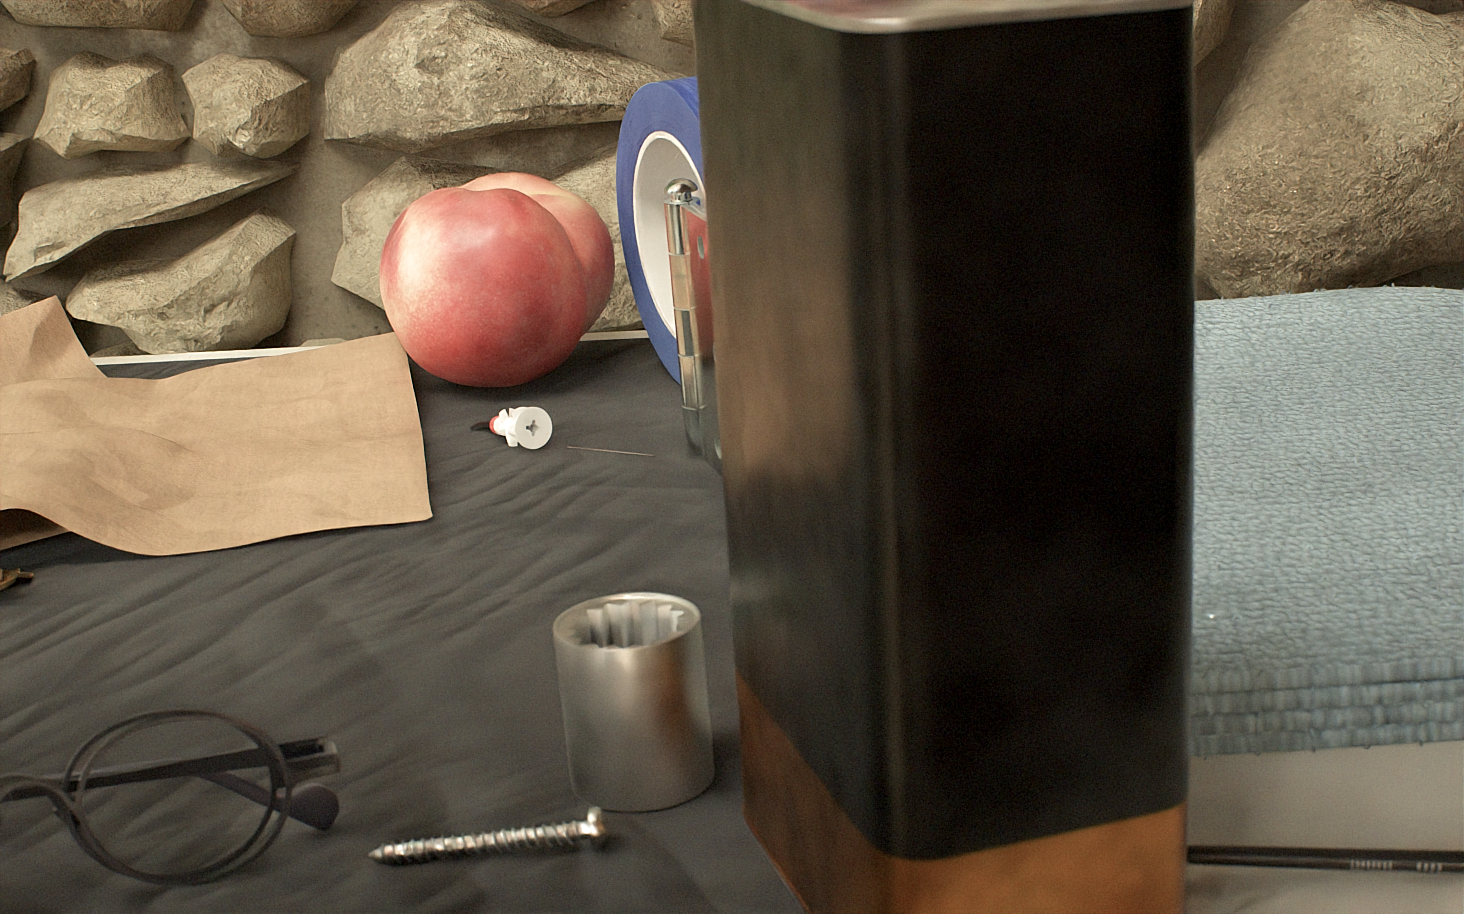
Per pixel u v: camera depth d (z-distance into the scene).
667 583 0.632
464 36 1.066
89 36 1.154
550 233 0.803
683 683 0.493
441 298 0.796
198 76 1.125
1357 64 1.024
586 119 1.088
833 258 0.368
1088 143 0.357
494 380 0.819
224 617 0.634
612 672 0.487
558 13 1.089
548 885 0.469
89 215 1.127
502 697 0.565
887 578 0.375
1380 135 1.021
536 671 0.580
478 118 1.071
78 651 0.617
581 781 0.503
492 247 0.791
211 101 1.114
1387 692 0.494
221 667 0.598
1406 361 0.707
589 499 0.707
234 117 1.105
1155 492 0.381
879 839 0.395
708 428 0.722
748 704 0.470
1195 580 0.550
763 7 0.385
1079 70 0.353
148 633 0.626
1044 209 0.359
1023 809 0.393
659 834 0.487
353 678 0.584
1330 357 0.720
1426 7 1.061
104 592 0.661
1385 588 0.534
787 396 0.407
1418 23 1.037
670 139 0.777
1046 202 0.358
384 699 0.570
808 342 0.389
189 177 1.142
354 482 0.728
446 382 0.852
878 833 0.394
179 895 0.476
